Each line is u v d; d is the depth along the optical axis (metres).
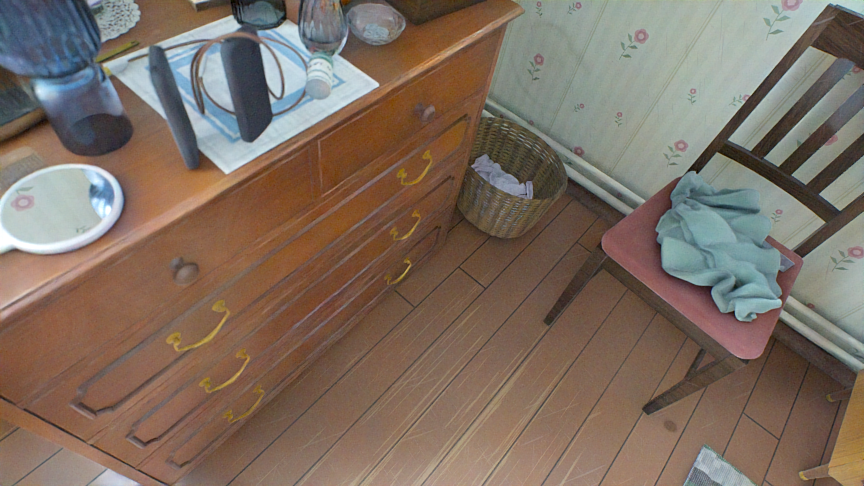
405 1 0.777
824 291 1.424
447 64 0.819
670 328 1.566
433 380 1.367
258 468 1.187
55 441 0.645
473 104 1.002
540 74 1.642
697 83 1.328
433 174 1.072
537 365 1.434
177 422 0.872
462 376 1.385
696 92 1.343
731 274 1.024
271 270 0.797
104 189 0.523
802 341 1.552
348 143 0.738
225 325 0.786
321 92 0.647
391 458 1.239
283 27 0.739
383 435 1.267
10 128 0.545
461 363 1.406
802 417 1.451
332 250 0.923
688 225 1.106
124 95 0.618
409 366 1.381
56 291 0.475
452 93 0.899
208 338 0.742
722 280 1.065
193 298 0.682
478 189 1.519
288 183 0.685
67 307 0.521
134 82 0.631
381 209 0.965
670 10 1.270
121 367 0.655
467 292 1.542
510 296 1.554
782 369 1.535
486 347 1.445
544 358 1.449
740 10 1.169
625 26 1.368
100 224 0.497
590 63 1.501
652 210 1.217
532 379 1.407
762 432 1.408
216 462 1.182
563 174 1.532
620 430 1.357
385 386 1.340
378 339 1.414
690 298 1.081
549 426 1.337
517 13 0.863
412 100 0.804
